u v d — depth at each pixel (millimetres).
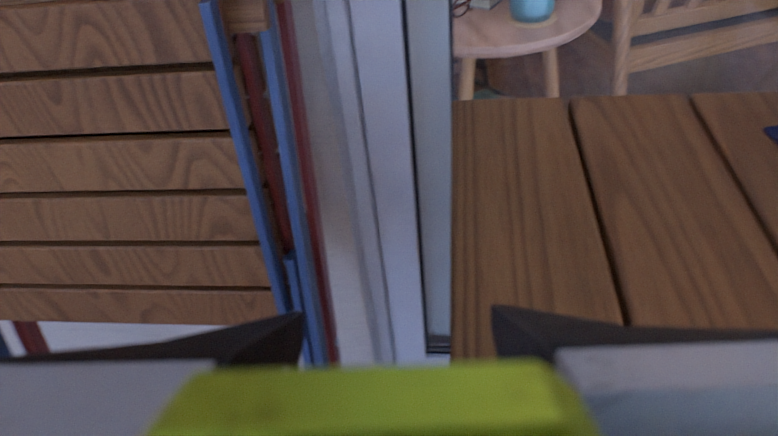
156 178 502
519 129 412
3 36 437
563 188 359
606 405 64
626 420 64
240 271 557
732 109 407
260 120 500
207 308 592
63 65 447
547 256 318
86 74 458
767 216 325
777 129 383
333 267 799
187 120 465
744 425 64
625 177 362
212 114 459
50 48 439
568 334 88
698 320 277
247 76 477
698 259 306
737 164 361
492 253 323
